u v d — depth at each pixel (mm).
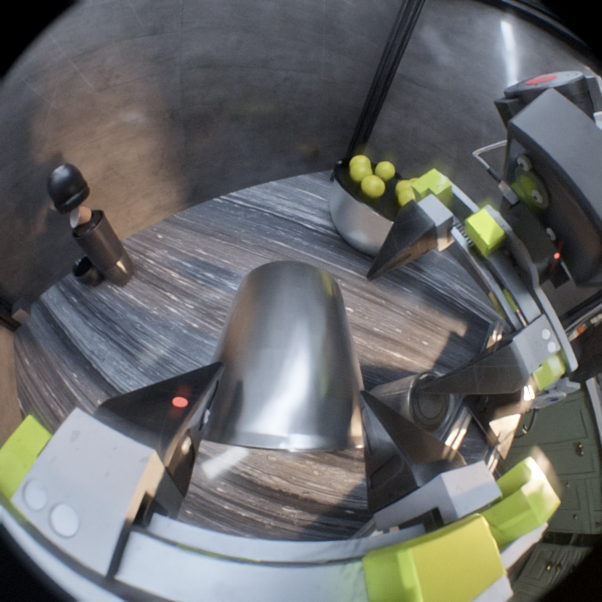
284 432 76
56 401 160
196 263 349
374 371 320
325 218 482
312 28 187
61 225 199
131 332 262
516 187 56
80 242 178
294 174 553
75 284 262
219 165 381
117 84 116
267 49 203
